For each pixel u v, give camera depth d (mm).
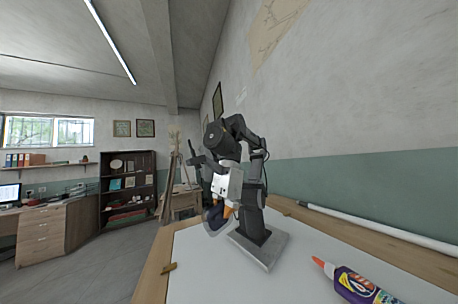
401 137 290
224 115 1414
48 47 1300
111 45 1294
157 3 898
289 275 215
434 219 258
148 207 2321
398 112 292
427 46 253
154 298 201
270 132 711
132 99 2398
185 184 2077
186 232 391
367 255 238
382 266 214
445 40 236
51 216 1378
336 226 339
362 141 353
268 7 660
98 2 1002
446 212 245
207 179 1618
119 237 1658
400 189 296
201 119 2910
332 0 397
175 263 262
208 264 258
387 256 231
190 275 236
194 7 1100
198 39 1385
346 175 392
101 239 1656
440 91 243
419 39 261
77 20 1103
